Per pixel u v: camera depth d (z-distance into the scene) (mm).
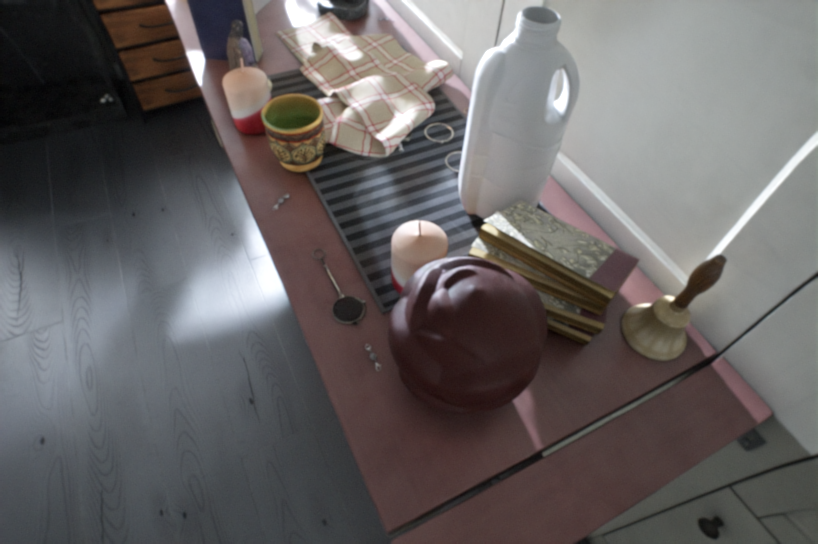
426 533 476
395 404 552
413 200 742
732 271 556
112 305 1479
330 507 1175
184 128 1986
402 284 611
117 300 1490
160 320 1456
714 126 522
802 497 579
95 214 1692
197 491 1180
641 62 577
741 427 553
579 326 580
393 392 561
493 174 649
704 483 719
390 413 546
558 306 573
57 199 1727
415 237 574
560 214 741
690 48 515
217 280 1551
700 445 539
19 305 1462
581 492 505
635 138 627
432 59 981
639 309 623
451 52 946
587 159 719
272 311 1492
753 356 568
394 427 537
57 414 1272
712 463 689
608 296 523
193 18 883
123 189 1769
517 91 547
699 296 612
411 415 546
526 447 531
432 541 472
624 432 545
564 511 493
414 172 779
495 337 427
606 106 652
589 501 500
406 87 880
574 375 584
